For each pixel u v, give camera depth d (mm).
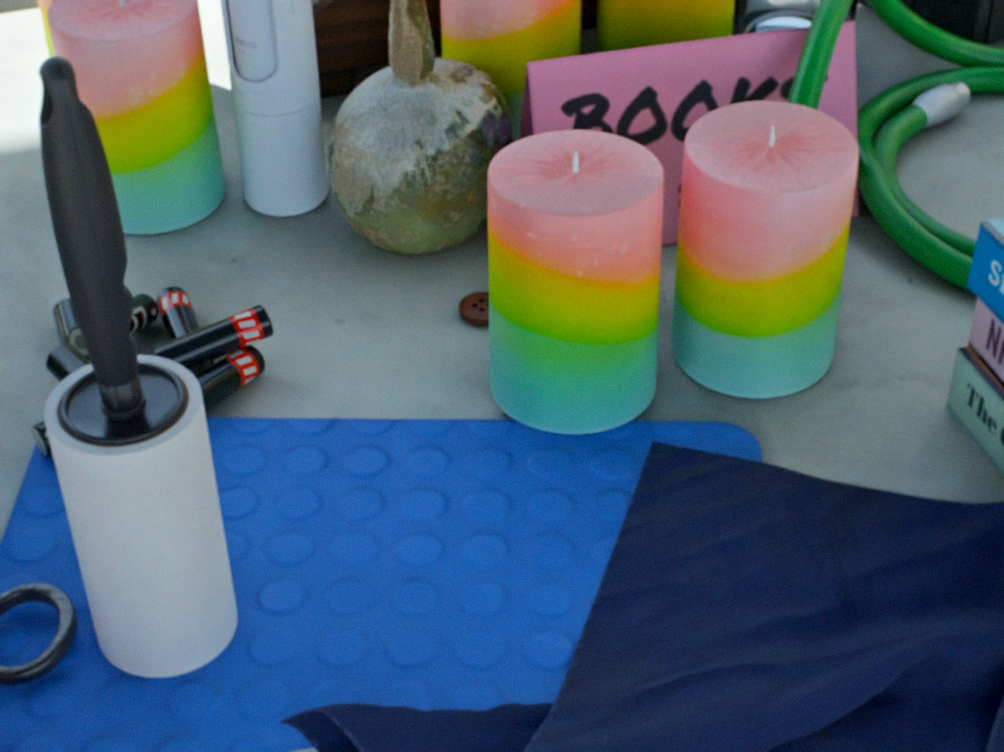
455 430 685
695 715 555
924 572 623
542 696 579
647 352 676
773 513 644
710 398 702
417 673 588
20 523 648
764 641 594
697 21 821
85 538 553
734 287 669
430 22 877
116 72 745
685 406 699
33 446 686
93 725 573
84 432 529
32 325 747
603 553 631
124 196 786
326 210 813
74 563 631
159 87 755
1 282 772
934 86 872
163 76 753
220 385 694
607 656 591
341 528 643
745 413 695
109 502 536
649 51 754
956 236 765
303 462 671
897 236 767
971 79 876
